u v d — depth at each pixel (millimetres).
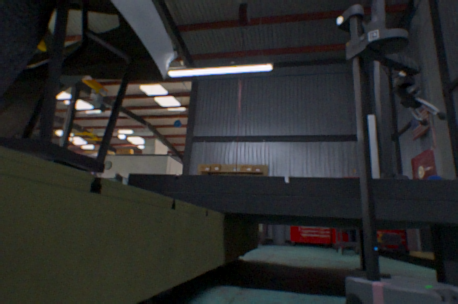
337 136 8602
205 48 9299
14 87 1699
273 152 8897
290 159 8719
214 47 9254
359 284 1088
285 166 8699
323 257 4279
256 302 1303
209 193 1565
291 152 8758
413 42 7157
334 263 3430
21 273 388
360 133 1224
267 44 8905
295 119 9027
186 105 14232
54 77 910
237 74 9925
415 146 6992
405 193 1368
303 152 8689
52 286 438
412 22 6355
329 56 9197
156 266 780
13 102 1600
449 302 997
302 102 9161
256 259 3332
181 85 11969
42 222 420
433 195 1341
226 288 1574
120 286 614
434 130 5483
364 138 1203
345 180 1440
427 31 6033
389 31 1207
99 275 547
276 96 9379
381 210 1369
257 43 8927
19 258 385
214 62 9937
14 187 378
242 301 1306
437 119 5503
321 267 2909
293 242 7495
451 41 5446
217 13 7920
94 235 532
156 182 1648
